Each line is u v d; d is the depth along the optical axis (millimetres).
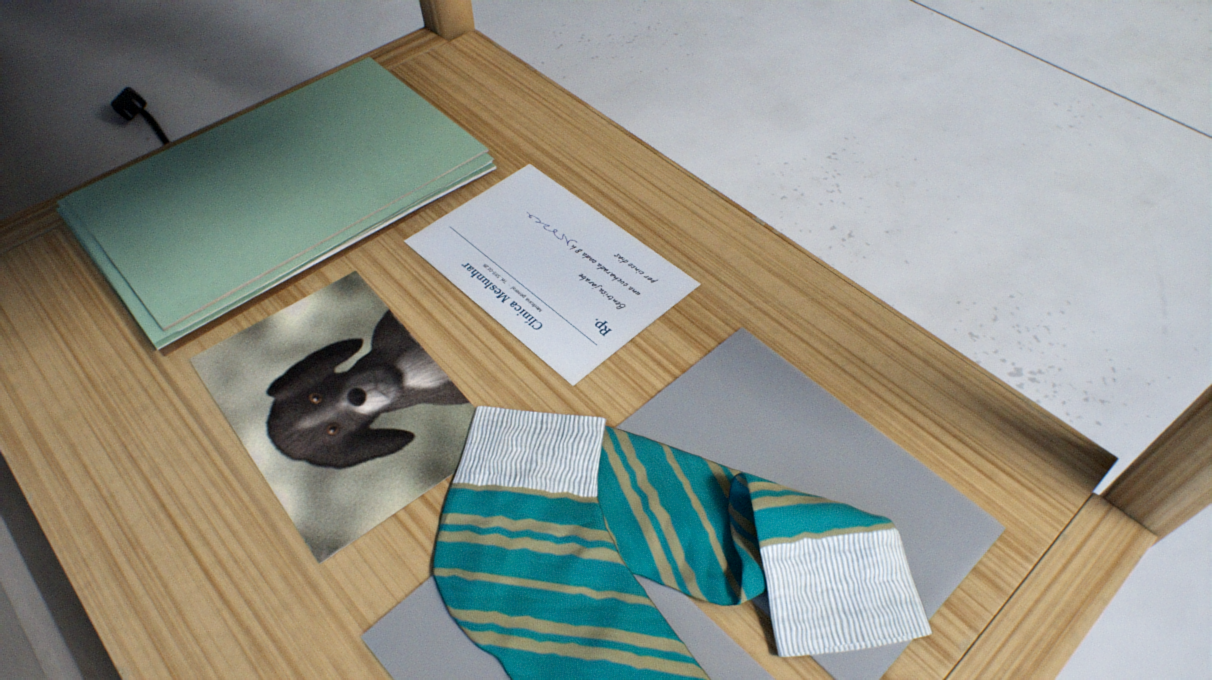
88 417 407
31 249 479
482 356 429
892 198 734
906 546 362
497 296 453
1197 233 705
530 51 880
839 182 748
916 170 757
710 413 406
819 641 332
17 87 846
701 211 495
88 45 893
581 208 497
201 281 445
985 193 737
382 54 600
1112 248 694
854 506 374
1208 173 752
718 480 377
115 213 478
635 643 330
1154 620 500
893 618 338
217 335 438
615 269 466
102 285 461
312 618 344
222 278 446
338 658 334
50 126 805
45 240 483
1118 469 564
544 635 335
